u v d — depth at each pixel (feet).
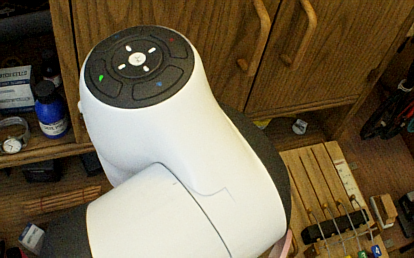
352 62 2.200
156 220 0.773
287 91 2.246
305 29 1.678
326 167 2.847
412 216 2.760
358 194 2.756
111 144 0.869
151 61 0.794
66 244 0.742
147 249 0.749
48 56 2.026
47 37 2.444
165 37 0.828
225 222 0.796
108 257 0.732
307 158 2.867
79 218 0.796
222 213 0.796
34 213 2.349
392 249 2.686
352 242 2.543
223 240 0.795
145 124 0.771
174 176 0.831
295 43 1.910
